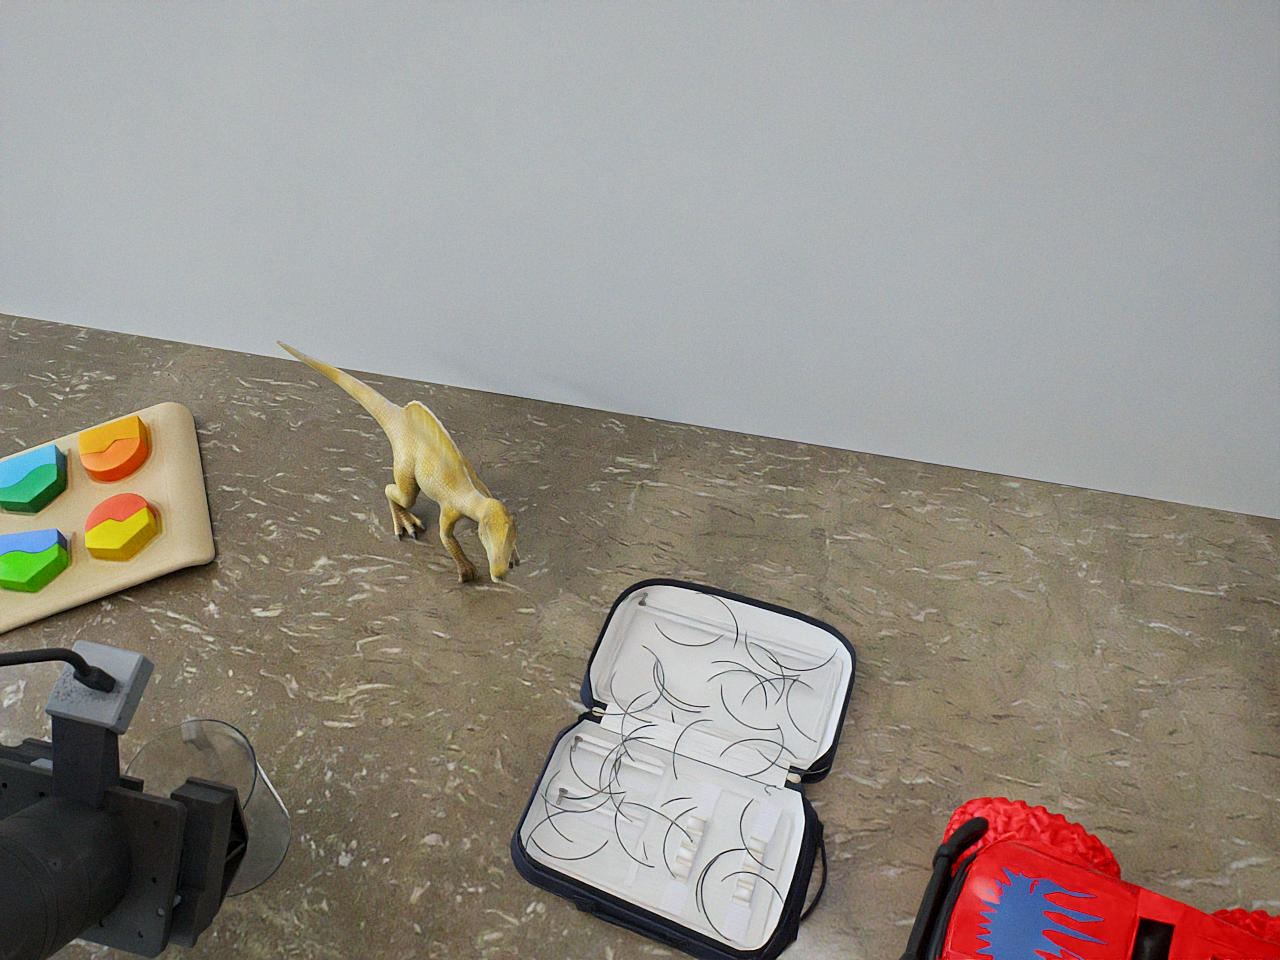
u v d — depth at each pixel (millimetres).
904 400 792
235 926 655
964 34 578
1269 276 635
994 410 775
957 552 782
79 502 860
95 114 804
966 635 739
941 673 722
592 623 769
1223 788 659
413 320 878
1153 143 594
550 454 871
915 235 682
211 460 897
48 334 1015
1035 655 725
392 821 688
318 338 931
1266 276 635
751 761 678
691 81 645
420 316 872
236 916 658
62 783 507
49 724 753
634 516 825
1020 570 768
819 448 853
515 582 796
